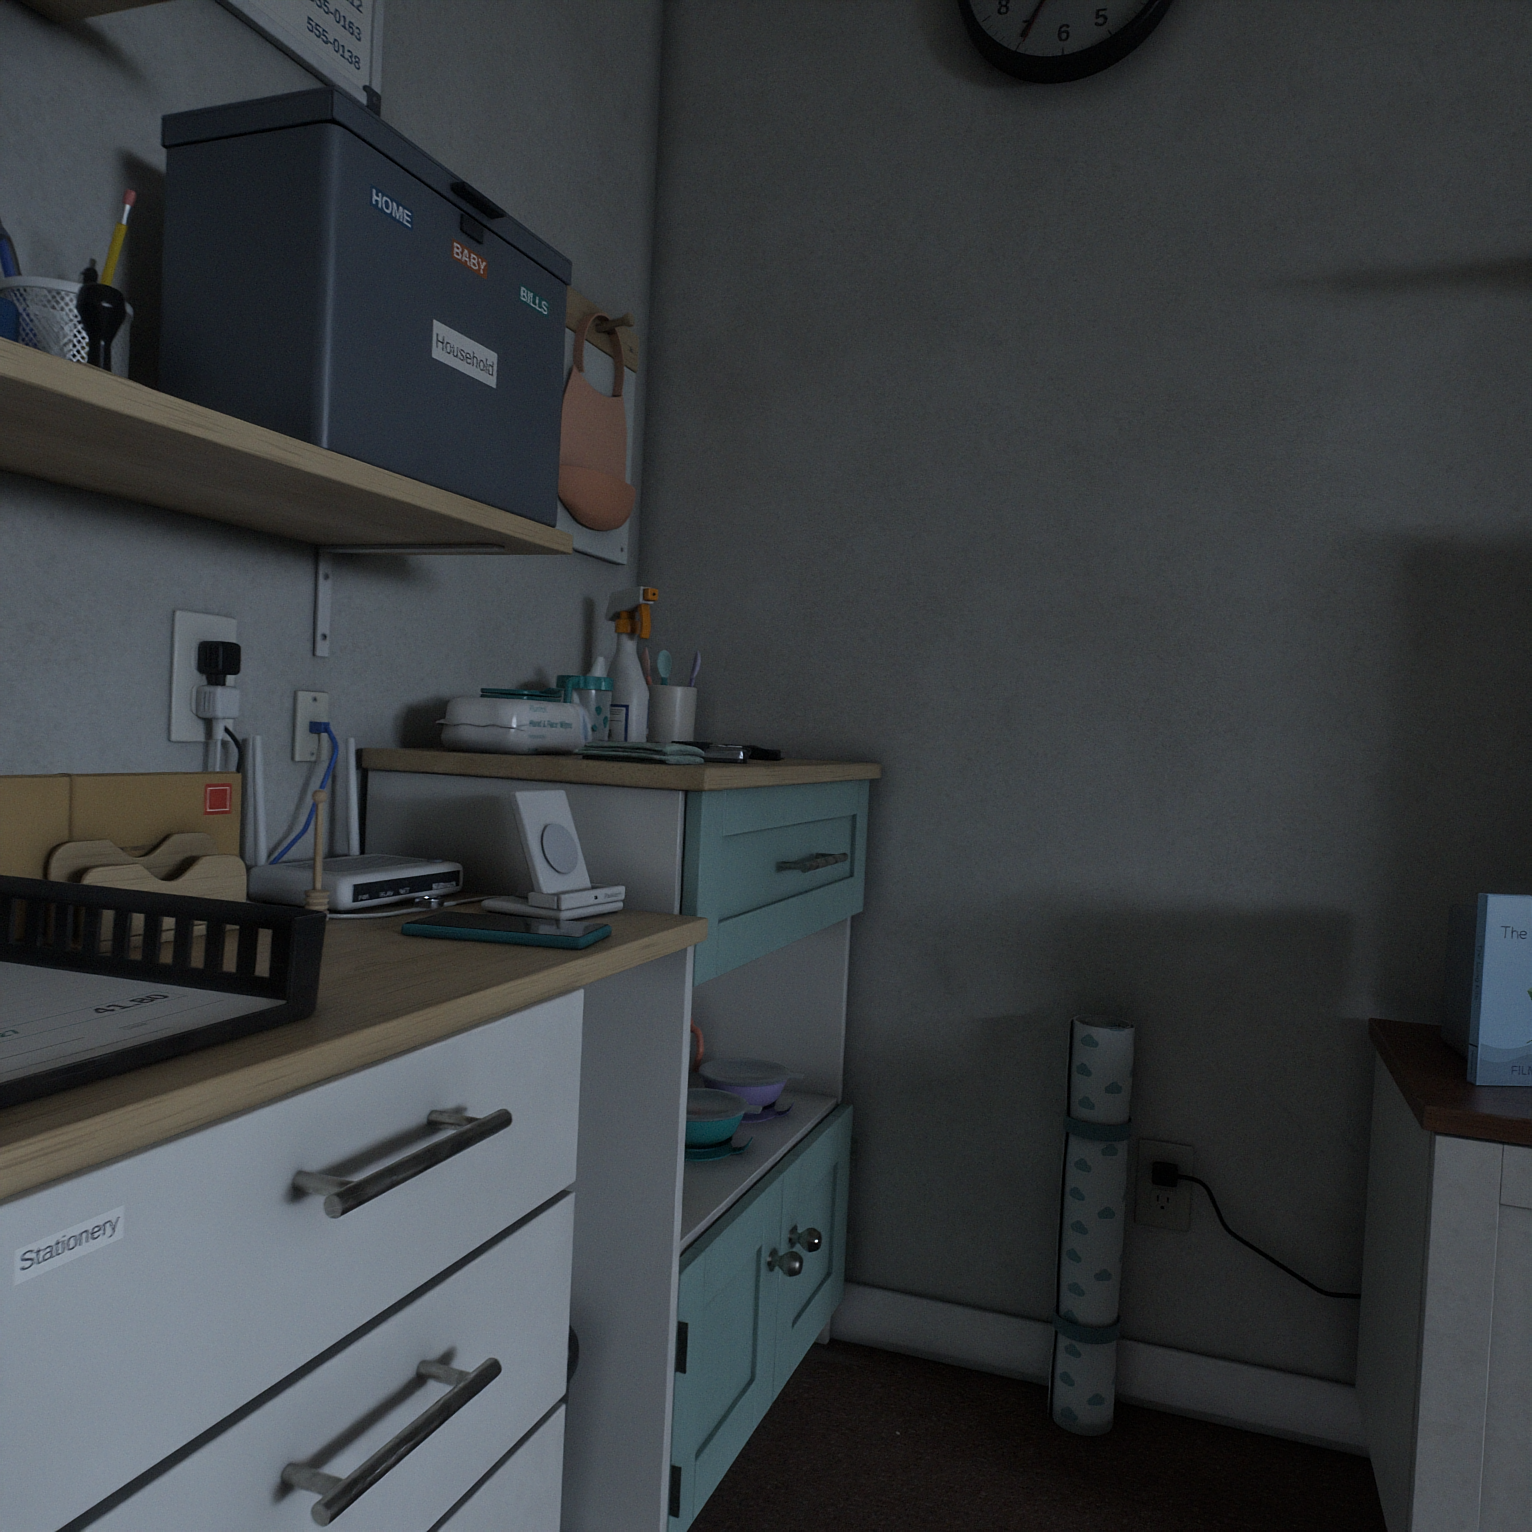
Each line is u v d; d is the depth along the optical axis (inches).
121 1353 20.41
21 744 35.93
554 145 61.96
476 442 40.75
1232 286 61.98
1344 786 60.36
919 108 67.40
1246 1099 61.96
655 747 46.54
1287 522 61.17
